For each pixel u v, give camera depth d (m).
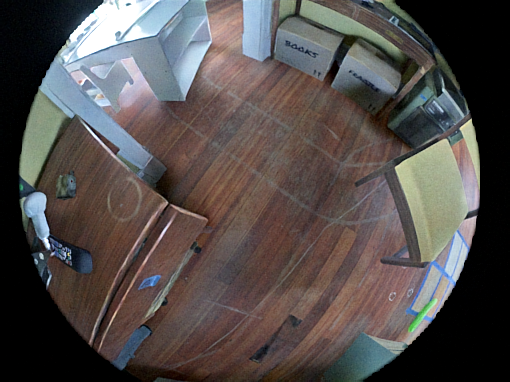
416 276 0.897
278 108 1.200
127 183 0.309
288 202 1.049
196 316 0.886
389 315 0.838
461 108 0.537
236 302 0.912
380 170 0.802
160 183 1.079
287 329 0.864
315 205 1.044
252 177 1.085
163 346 0.813
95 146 0.331
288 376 0.753
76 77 0.790
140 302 0.377
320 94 1.236
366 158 1.115
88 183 0.310
